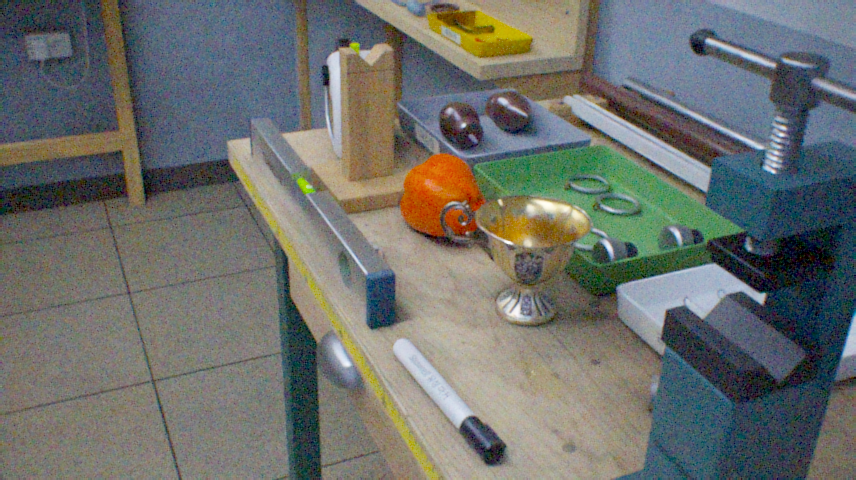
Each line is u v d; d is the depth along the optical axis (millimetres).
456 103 1068
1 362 2178
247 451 1913
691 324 452
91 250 2695
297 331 1157
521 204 752
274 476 1847
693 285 769
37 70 2744
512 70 1351
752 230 401
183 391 2093
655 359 694
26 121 2797
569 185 968
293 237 865
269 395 2087
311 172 891
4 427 1965
